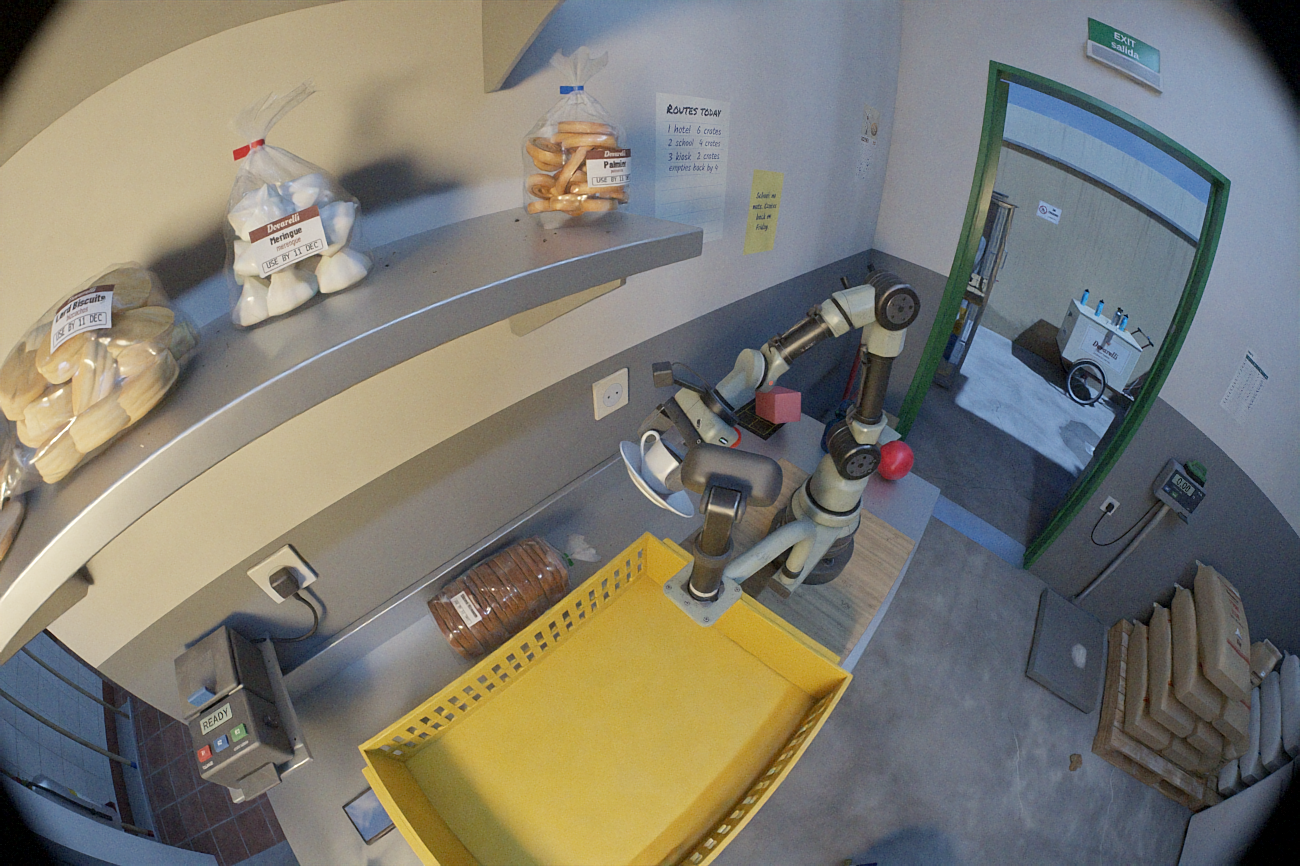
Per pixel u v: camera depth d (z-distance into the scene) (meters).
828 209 1.141
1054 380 3.278
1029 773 0.832
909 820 0.857
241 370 0.180
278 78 0.196
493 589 0.621
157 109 0.110
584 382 0.753
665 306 0.814
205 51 0.114
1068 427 2.611
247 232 0.189
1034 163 2.696
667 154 0.615
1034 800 0.728
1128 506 1.058
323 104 0.251
